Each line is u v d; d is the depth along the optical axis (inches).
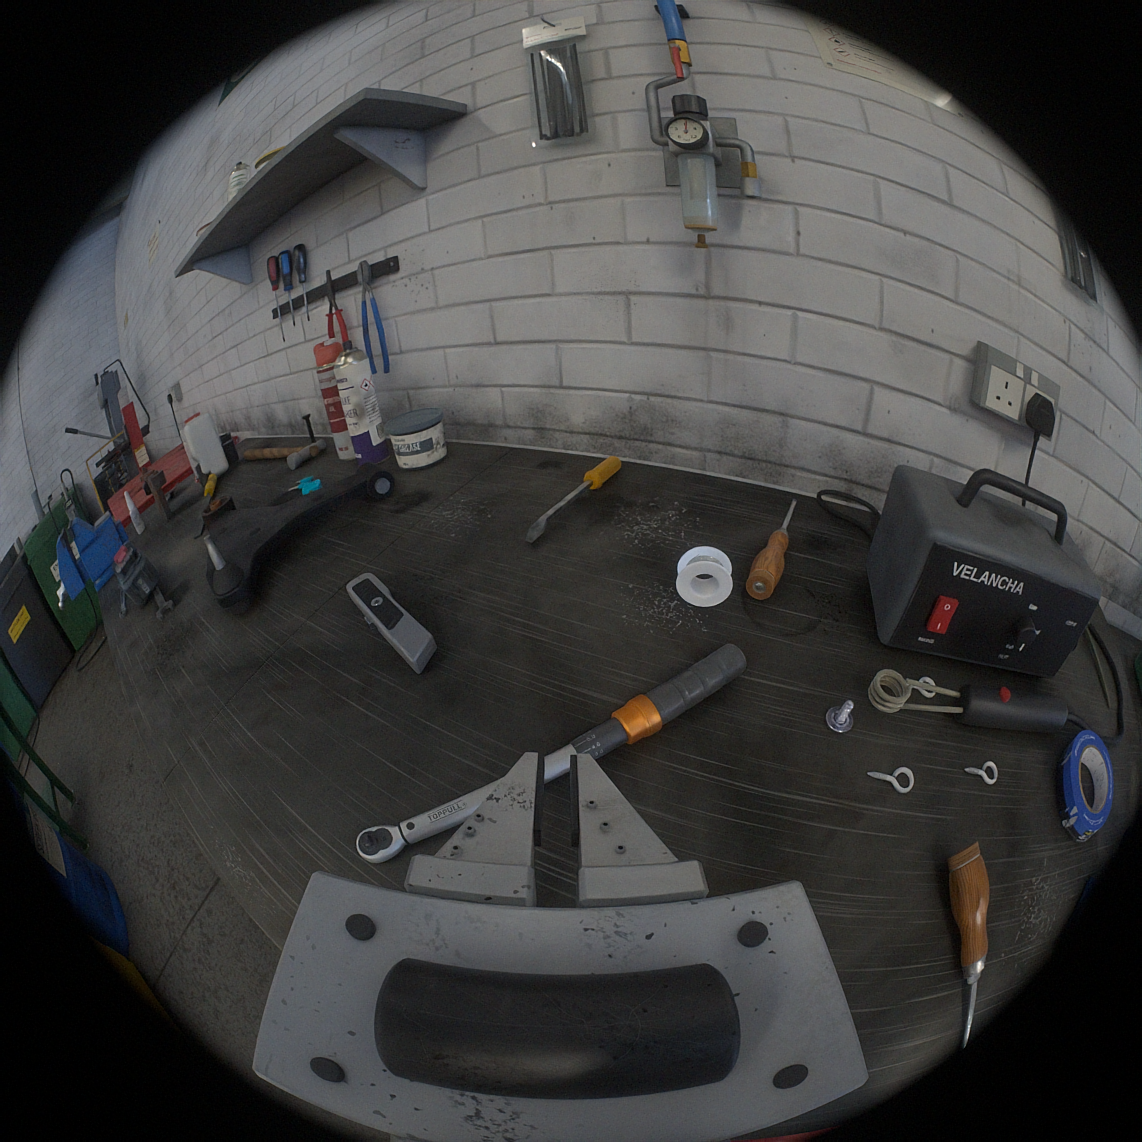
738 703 12.29
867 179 10.23
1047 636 8.72
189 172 18.17
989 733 9.30
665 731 11.82
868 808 8.86
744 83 8.84
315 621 16.15
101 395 46.07
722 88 9.63
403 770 11.10
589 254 19.48
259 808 9.53
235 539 19.59
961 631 10.71
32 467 39.60
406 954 2.08
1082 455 10.55
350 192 20.28
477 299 23.68
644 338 21.53
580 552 18.61
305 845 8.87
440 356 27.46
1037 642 9.09
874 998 4.34
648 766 11.00
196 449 29.58
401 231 21.84
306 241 24.30
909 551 11.04
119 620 16.71
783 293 16.76
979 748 9.05
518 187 17.81
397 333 27.52
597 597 16.38
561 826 9.81
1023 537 9.07
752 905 2.59
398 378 30.12
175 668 13.87
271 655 14.70
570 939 2.41
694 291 18.73
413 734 12.07
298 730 11.99
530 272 21.36
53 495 53.56
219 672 13.84
